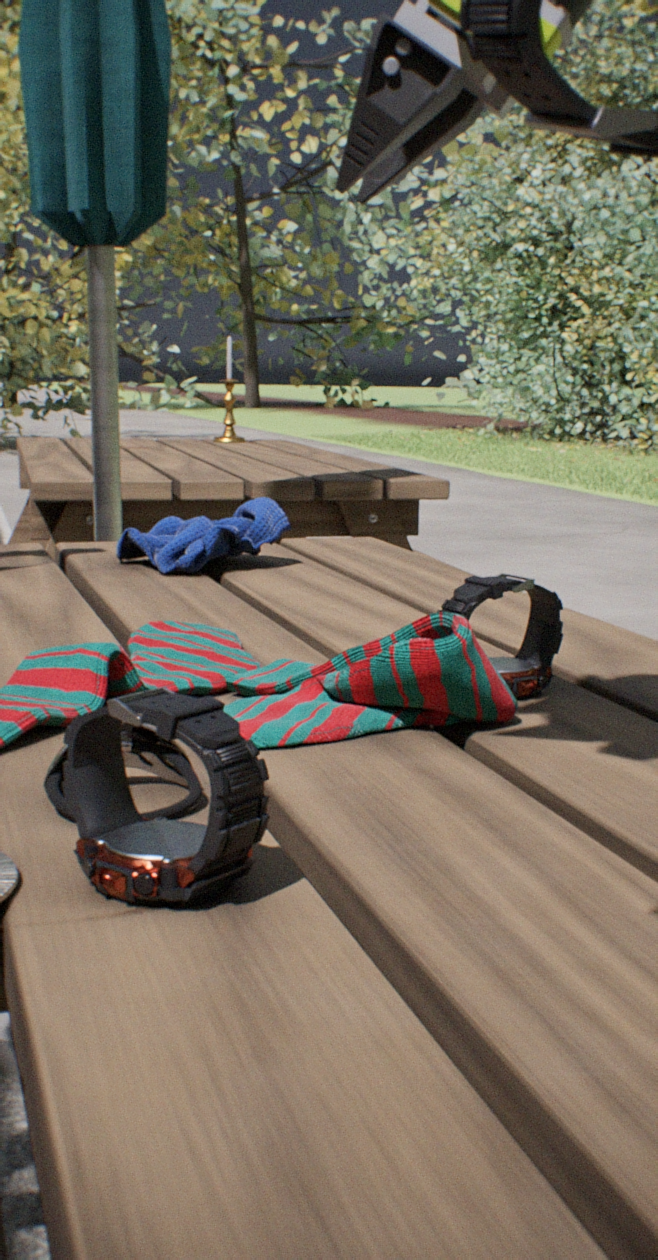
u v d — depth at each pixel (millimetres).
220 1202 310
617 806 603
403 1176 322
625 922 475
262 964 436
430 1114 349
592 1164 334
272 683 780
